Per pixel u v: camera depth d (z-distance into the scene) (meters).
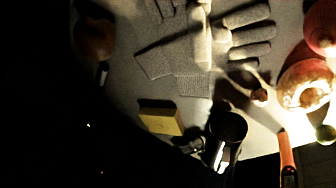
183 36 0.190
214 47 0.192
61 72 2.113
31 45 1.865
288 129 0.258
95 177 1.772
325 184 0.542
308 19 0.090
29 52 1.932
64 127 1.778
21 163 1.380
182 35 0.190
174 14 0.178
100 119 2.543
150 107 0.382
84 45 0.191
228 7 0.149
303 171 0.787
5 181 1.079
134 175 2.077
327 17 0.067
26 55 1.820
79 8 0.218
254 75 0.205
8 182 1.104
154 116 0.354
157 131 0.417
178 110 0.349
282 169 0.217
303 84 0.140
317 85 0.132
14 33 1.806
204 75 0.234
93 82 0.398
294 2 0.107
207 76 0.237
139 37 0.231
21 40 1.879
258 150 0.367
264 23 0.143
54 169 1.538
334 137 0.156
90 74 0.372
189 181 2.171
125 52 0.268
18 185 1.184
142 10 0.192
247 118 0.283
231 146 0.232
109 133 2.084
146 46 0.241
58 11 0.927
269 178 2.598
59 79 2.009
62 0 0.929
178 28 0.189
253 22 0.149
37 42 1.718
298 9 0.109
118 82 0.351
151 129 0.421
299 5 0.105
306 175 0.739
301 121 0.225
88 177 1.876
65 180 1.667
